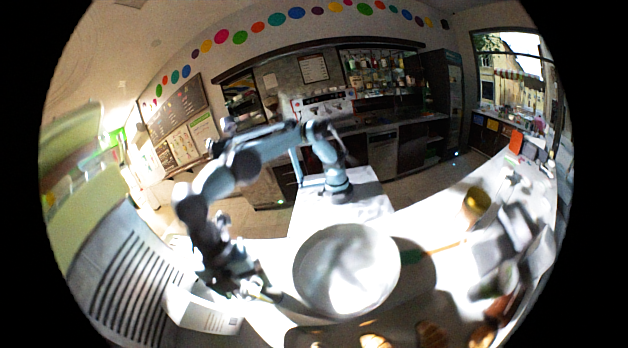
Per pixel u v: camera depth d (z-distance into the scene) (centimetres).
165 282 14.6
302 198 75.0
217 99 168.1
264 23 117.7
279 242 43.4
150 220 224.5
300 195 77.8
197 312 9.5
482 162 110.1
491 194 19.8
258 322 17.5
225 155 17.5
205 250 11.6
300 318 18.7
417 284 17.1
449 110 119.0
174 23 53.7
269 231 157.8
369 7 98.0
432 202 36.2
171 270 19.1
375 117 174.8
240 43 129.9
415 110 174.3
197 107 166.9
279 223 167.5
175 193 10.9
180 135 187.0
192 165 196.1
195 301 11.2
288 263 35.1
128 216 12.7
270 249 41.1
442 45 104.2
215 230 13.8
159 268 15.5
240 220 186.1
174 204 9.4
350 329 13.5
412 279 19.0
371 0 89.6
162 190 257.3
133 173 230.2
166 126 173.8
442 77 106.4
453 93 115.1
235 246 16.7
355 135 143.9
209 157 196.8
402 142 147.0
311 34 130.6
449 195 34.0
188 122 179.7
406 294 16.4
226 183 15.6
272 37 130.8
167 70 125.0
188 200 10.6
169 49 93.2
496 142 76.6
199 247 11.2
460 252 16.1
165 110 158.8
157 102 149.9
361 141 147.1
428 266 19.4
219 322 11.8
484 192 15.9
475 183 29.4
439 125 147.8
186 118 172.9
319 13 111.7
